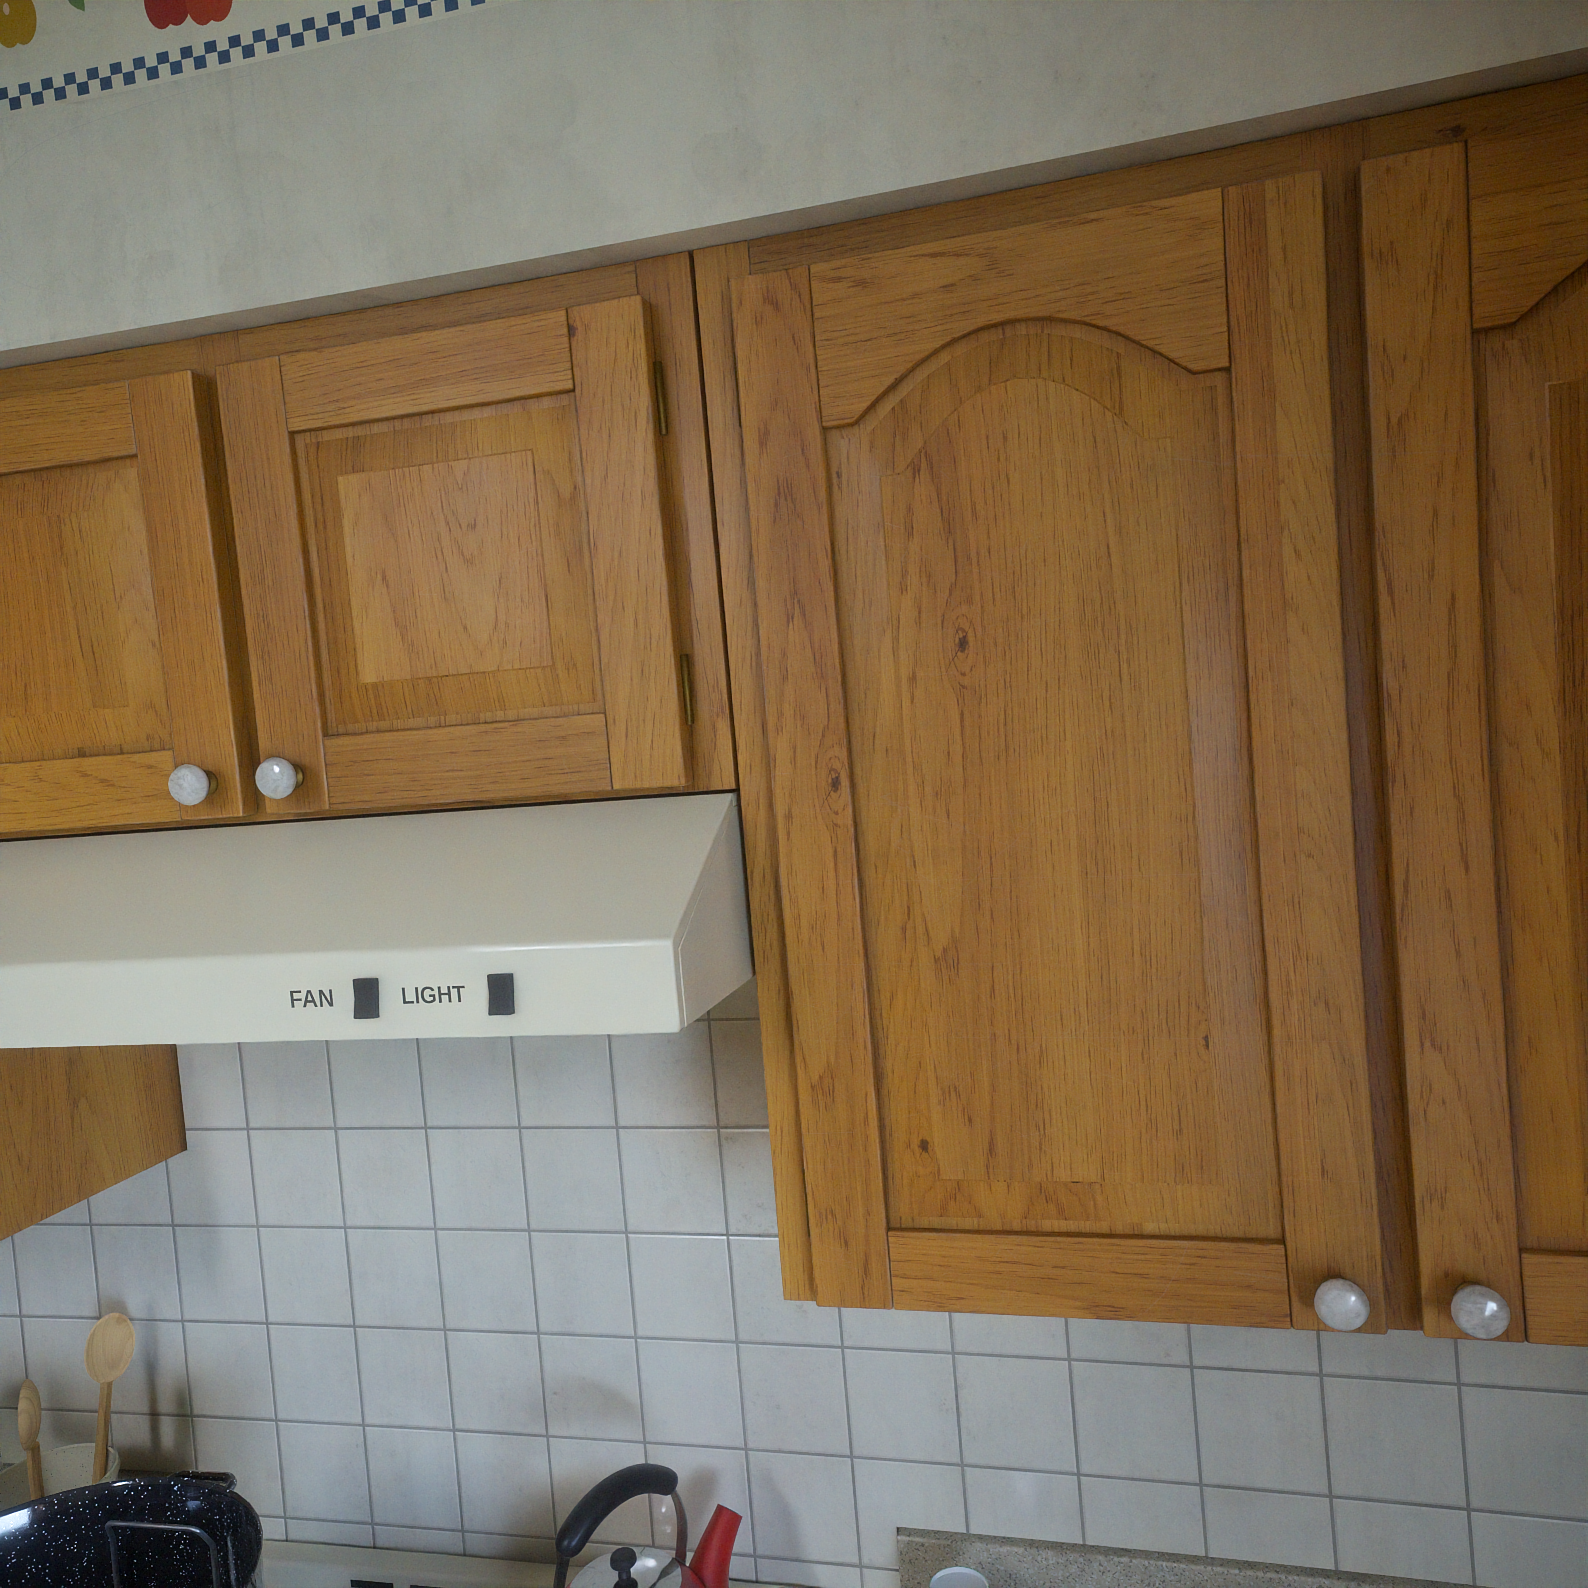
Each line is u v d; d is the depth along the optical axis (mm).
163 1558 1153
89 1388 1500
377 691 970
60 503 1027
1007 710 850
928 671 861
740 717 918
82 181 980
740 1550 1308
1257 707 809
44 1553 1139
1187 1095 841
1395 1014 823
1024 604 841
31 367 1044
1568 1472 1107
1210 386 809
